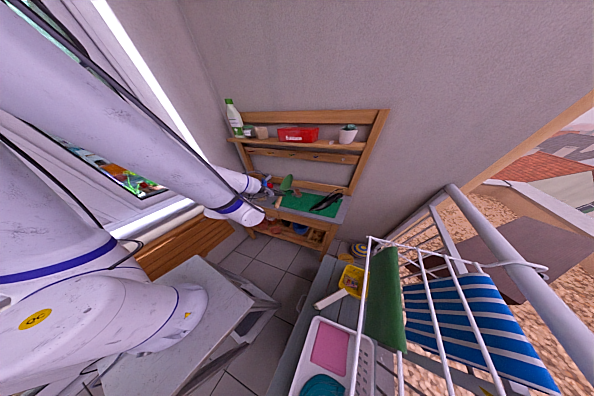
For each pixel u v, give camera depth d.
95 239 0.283
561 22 0.326
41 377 0.652
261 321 0.872
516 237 0.991
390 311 0.291
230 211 0.362
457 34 0.383
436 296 0.434
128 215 0.694
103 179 0.593
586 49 0.339
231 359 0.588
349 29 0.442
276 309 0.932
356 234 1.348
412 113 0.540
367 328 0.342
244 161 1.060
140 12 0.476
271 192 0.570
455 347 0.325
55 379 0.697
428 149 0.611
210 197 0.294
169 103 0.631
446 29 0.384
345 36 0.455
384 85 0.509
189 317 0.357
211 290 0.451
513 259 0.341
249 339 0.804
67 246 0.248
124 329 0.236
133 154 0.179
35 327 0.185
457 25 0.374
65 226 0.242
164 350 0.338
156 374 0.307
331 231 0.815
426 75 0.457
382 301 0.329
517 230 1.047
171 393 0.286
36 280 0.232
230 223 1.285
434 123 0.539
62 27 0.140
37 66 0.112
